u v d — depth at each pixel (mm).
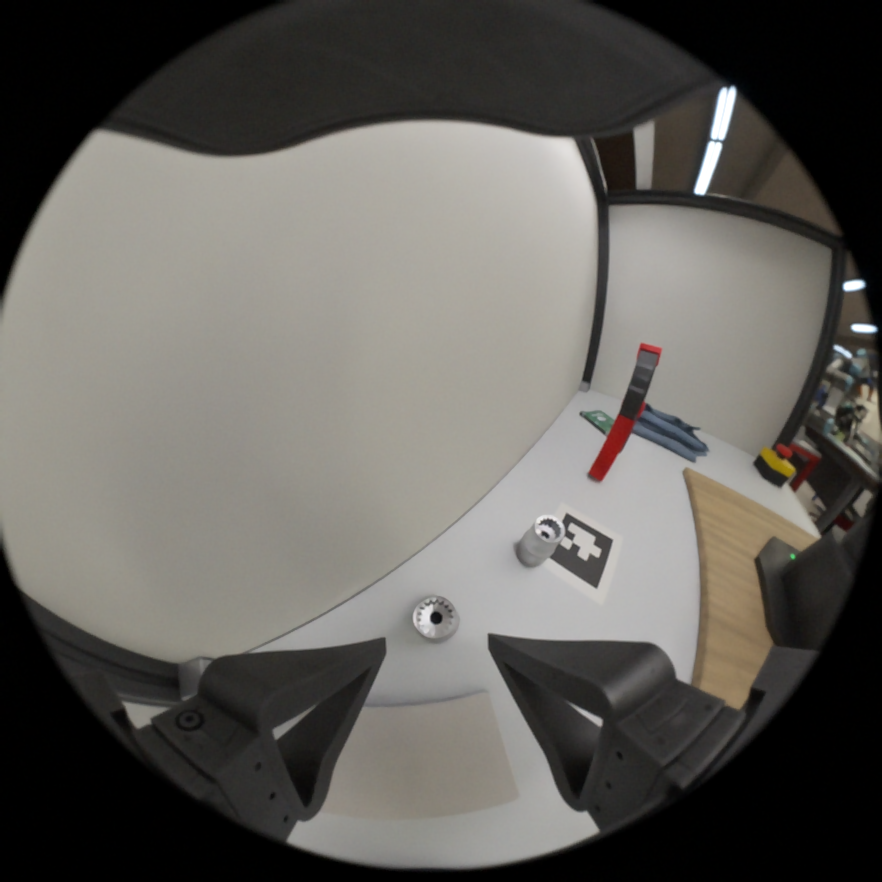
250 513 52
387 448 89
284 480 59
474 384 118
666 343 278
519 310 125
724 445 183
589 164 126
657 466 196
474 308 94
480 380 120
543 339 173
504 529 167
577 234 171
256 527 54
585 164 130
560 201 115
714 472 143
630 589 85
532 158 68
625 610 73
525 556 129
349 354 62
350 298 54
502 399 151
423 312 75
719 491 106
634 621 63
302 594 79
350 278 51
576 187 132
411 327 74
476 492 186
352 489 83
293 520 66
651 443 245
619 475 200
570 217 141
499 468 206
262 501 55
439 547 156
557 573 119
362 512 92
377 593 119
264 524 57
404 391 84
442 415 108
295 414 56
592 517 158
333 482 75
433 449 113
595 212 227
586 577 109
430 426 104
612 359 414
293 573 72
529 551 125
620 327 362
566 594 102
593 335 413
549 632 81
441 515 153
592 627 73
